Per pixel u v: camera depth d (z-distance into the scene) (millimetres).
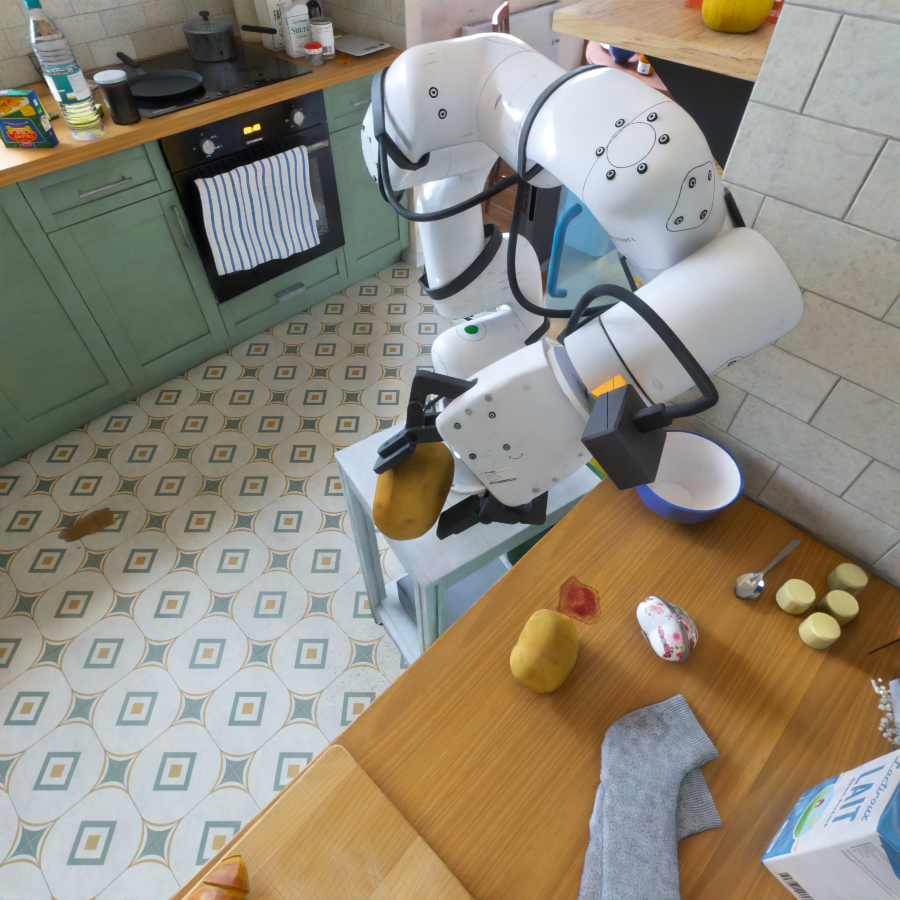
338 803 536
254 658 1546
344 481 1101
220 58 2013
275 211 2015
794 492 741
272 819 528
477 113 509
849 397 625
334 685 1499
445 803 555
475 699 618
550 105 388
